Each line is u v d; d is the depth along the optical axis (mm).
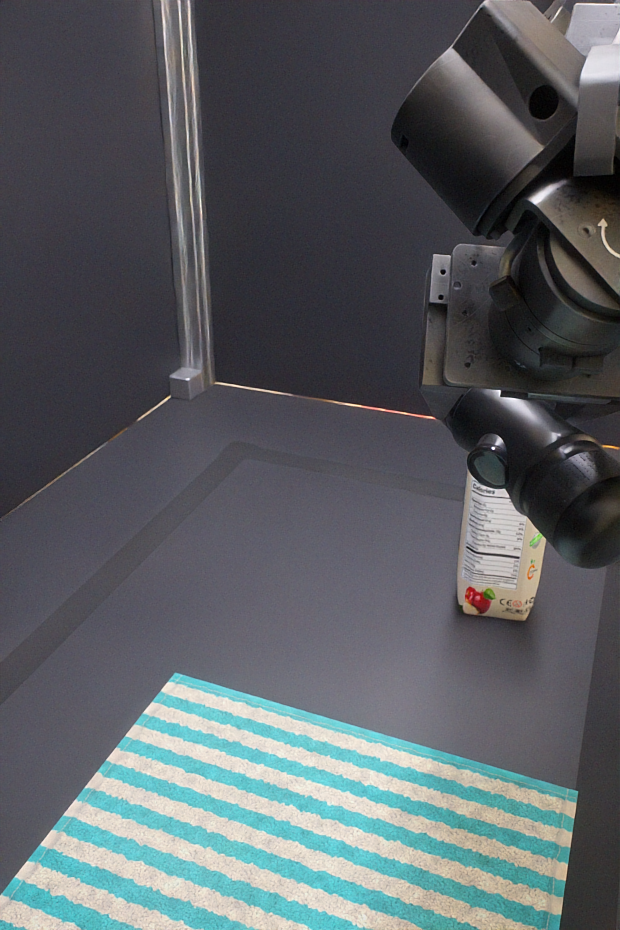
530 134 311
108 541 924
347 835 585
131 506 991
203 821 595
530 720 687
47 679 729
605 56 308
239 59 1088
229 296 1253
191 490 1025
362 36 1019
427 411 1215
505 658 754
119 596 835
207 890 547
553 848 576
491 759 651
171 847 576
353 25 1017
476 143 318
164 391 1264
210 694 707
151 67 1082
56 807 610
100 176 1023
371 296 1167
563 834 586
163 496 1012
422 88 322
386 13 997
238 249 1212
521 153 312
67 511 980
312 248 1168
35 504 994
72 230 991
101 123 1006
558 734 674
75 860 567
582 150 297
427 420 1208
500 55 307
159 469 1073
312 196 1134
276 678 731
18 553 902
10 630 788
